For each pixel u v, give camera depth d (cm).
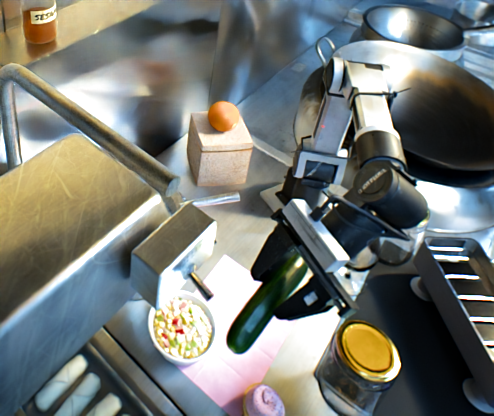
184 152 124.2
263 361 81.7
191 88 122.8
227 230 104.1
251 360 81.8
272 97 152.2
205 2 111.8
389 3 202.0
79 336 40.4
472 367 75.9
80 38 85.9
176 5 103.5
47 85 63.3
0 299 36.7
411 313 88.9
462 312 78.6
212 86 131.3
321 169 99.6
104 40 90.4
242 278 94.6
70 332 39.6
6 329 35.2
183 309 84.7
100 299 41.6
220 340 84.5
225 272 95.6
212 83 130.6
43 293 37.3
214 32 120.4
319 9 170.0
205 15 114.0
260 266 68.7
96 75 92.6
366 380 67.3
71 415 72.7
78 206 44.3
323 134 95.0
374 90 75.3
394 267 96.9
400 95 138.6
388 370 67.8
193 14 109.9
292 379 79.4
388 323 87.3
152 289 40.5
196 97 126.8
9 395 36.0
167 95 115.4
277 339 84.8
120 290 43.3
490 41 172.2
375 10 170.2
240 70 140.7
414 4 201.6
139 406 73.7
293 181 106.4
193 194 112.4
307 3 159.2
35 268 38.9
